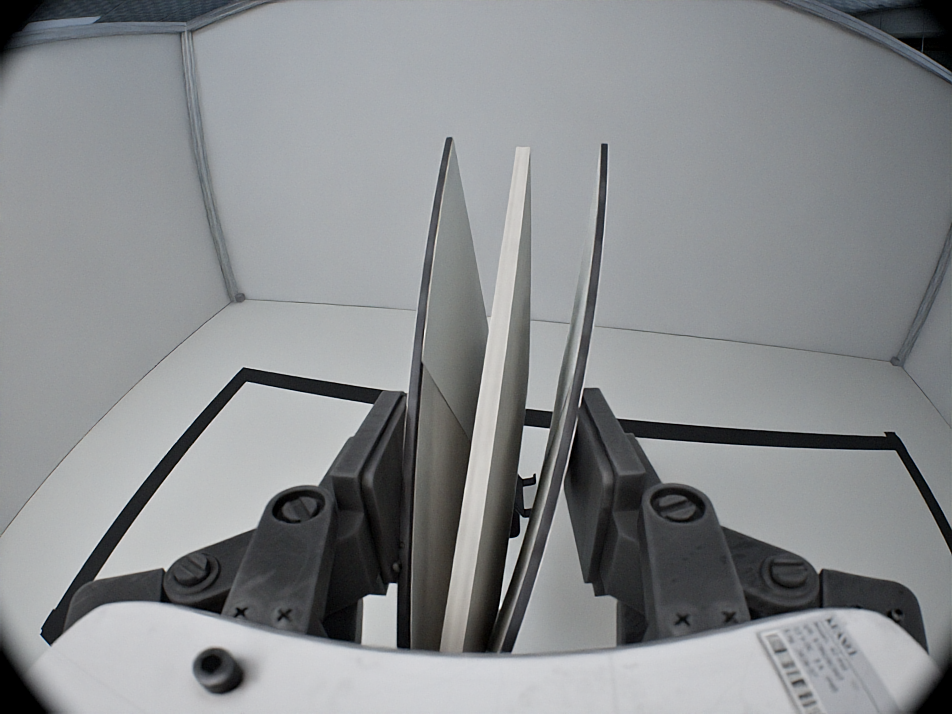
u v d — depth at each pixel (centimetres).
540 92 57.5
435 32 53.9
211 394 61.5
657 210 64.8
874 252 57.0
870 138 45.9
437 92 60.0
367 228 76.5
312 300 88.6
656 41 48.8
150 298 65.2
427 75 58.5
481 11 51.0
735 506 43.3
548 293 77.9
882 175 48.6
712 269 68.4
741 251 65.2
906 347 63.7
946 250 49.2
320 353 72.1
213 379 65.0
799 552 36.1
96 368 53.0
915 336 61.4
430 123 63.3
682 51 48.7
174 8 164.0
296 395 62.1
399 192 71.4
